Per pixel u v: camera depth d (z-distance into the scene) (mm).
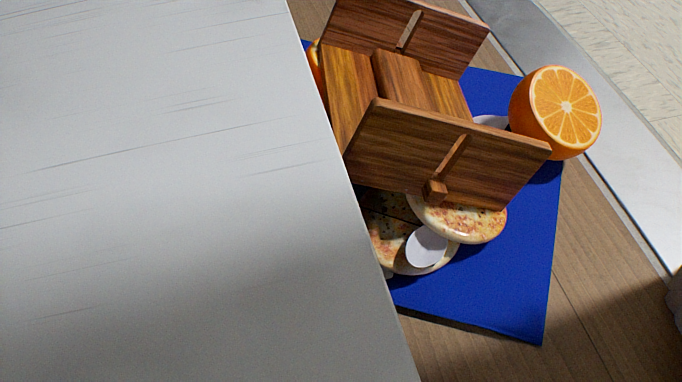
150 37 381
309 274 250
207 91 338
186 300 243
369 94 552
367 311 237
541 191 567
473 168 473
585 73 703
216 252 259
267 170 293
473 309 479
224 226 269
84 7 416
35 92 346
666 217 546
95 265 256
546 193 566
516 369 452
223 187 286
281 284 247
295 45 367
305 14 815
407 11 565
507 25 779
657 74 706
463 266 508
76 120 326
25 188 290
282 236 265
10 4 429
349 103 529
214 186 287
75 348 228
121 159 302
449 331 477
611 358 453
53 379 218
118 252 261
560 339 467
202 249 261
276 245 261
